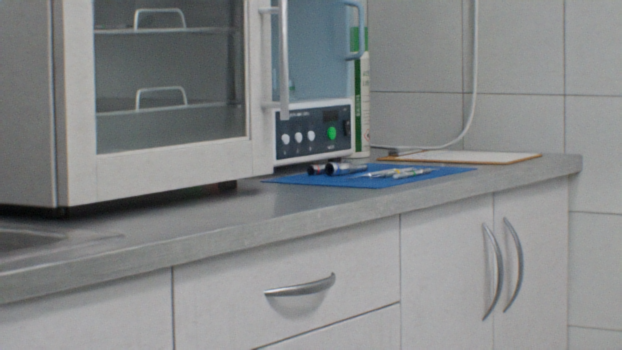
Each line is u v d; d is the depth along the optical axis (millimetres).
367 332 1969
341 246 1906
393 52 2687
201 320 1662
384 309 2005
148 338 1584
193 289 1648
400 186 2040
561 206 2490
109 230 1639
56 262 1425
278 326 1792
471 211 2209
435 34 2635
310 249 1845
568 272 2529
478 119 2601
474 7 2586
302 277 1832
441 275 2138
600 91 2466
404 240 2043
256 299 1751
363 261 1953
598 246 2493
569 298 2532
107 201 1914
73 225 1684
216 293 1684
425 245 2094
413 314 2073
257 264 1750
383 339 2006
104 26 1887
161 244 1557
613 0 2438
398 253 2030
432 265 2114
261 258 1756
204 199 1921
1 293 1360
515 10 2542
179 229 1640
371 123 2727
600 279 2496
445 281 2149
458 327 2190
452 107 2628
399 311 2039
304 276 1836
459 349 2196
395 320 2031
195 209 1817
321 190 2006
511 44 2552
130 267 1516
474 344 2237
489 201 2259
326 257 1877
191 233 1607
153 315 1590
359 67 2456
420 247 2082
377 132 2721
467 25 2597
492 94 2581
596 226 2492
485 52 2582
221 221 1702
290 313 1813
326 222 1826
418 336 2088
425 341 2106
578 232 2512
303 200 1894
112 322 1534
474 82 2581
